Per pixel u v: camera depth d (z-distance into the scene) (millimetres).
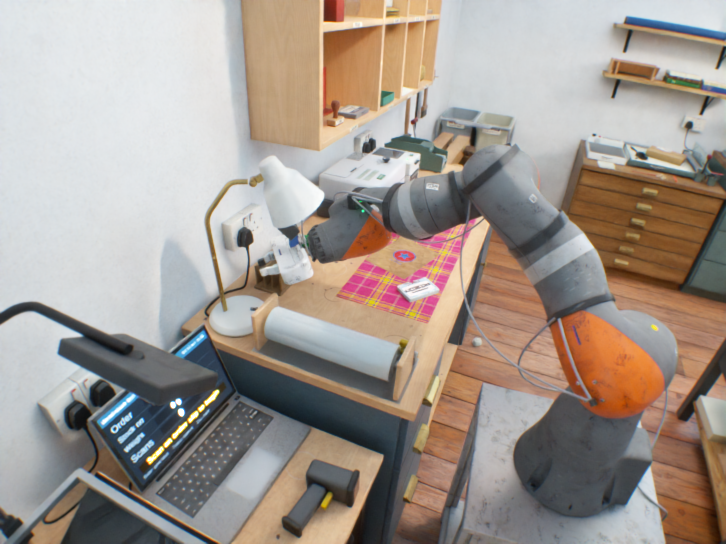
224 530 808
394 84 1624
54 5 620
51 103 666
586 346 716
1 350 684
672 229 2719
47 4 609
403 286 1283
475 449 1015
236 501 859
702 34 2466
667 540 1518
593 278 752
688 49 2678
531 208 778
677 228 2703
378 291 1277
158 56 842
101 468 907
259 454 954
